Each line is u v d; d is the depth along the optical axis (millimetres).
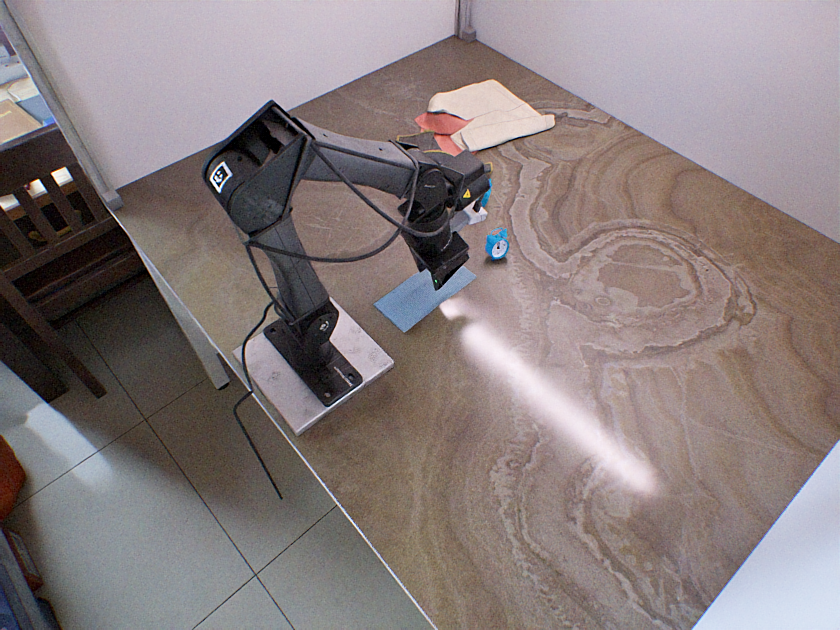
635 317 1025
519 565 778
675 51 1179
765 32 1034
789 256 1111
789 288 1064
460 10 1538
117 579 1490
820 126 1046
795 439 886
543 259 1107
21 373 1659
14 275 1379
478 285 1069
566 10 1324
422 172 771
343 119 1374
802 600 489
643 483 845
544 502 829
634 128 1484
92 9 995
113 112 1125
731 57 1102
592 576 770
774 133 1115
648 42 1213
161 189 1228
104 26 1023
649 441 884
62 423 1752
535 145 1315
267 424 1749
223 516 1585
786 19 999
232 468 1667
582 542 796
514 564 779
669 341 994
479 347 987
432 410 916
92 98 1084
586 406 920
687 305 1041
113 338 1938
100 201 1512
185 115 1228
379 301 1038
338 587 1478
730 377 951
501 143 1319
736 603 653
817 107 1034
